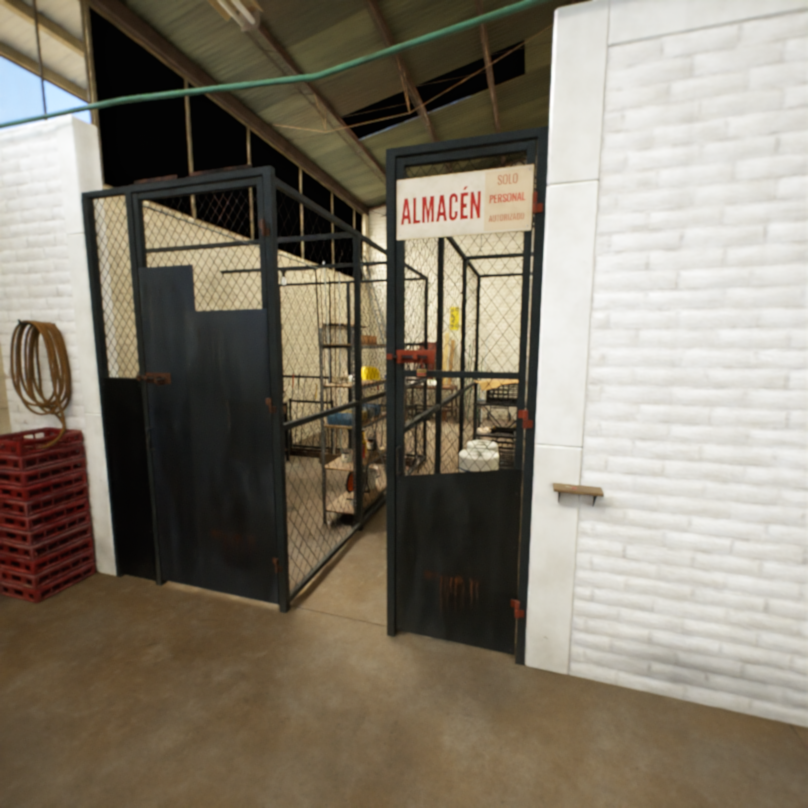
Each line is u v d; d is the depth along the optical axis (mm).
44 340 2807
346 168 7868
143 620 2589
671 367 1859
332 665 2231
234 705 1982
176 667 2213
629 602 2032
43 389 3059
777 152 1656
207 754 1745
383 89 5905
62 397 2926
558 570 2109
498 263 9268
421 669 2205
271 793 1594
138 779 1644
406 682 2120
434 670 2199
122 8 3976
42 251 2892
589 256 1890
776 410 1764
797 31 1591
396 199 2126
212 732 1843
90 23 3783
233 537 2708
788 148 1641
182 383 2677
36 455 2702
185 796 1582
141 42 4248
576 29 1795
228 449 2633
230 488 2667
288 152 6706
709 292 1777
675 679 2014
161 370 2715
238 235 5752
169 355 2680
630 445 1945
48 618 2604
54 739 1808
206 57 4773
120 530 3005
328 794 1591
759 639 1889
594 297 1913
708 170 1726
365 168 8038
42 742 1795
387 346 2233
